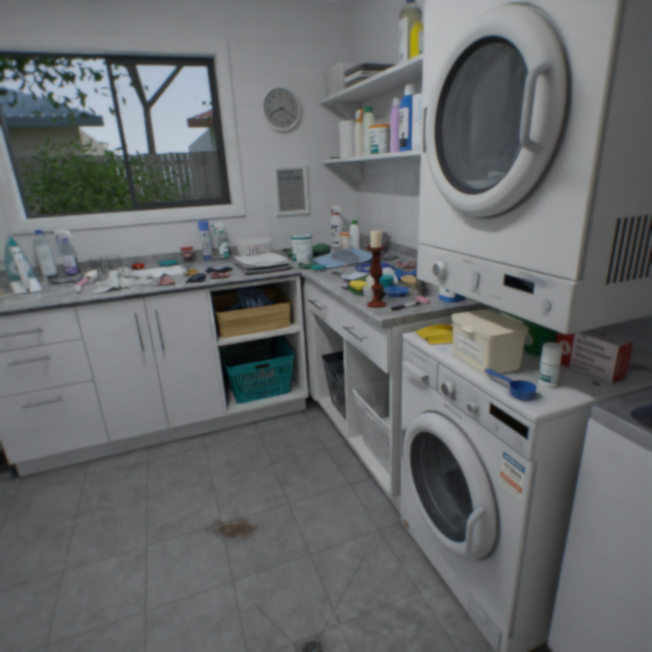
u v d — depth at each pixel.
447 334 1.441
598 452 0.963
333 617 1.445
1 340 1.949
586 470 1.001
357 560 1.650
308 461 2.225
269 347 3.140
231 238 2.834
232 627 1.430
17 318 1.945
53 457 2.254
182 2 2.362
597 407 0.950
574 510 1.053
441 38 1.164
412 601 1.484
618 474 0.926
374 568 1.613
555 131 0.865
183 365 2.281
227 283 2.209
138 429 2.300
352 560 1.651
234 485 2.081
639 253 0.943
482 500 1.176
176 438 2.465
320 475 2.119
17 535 1.851
